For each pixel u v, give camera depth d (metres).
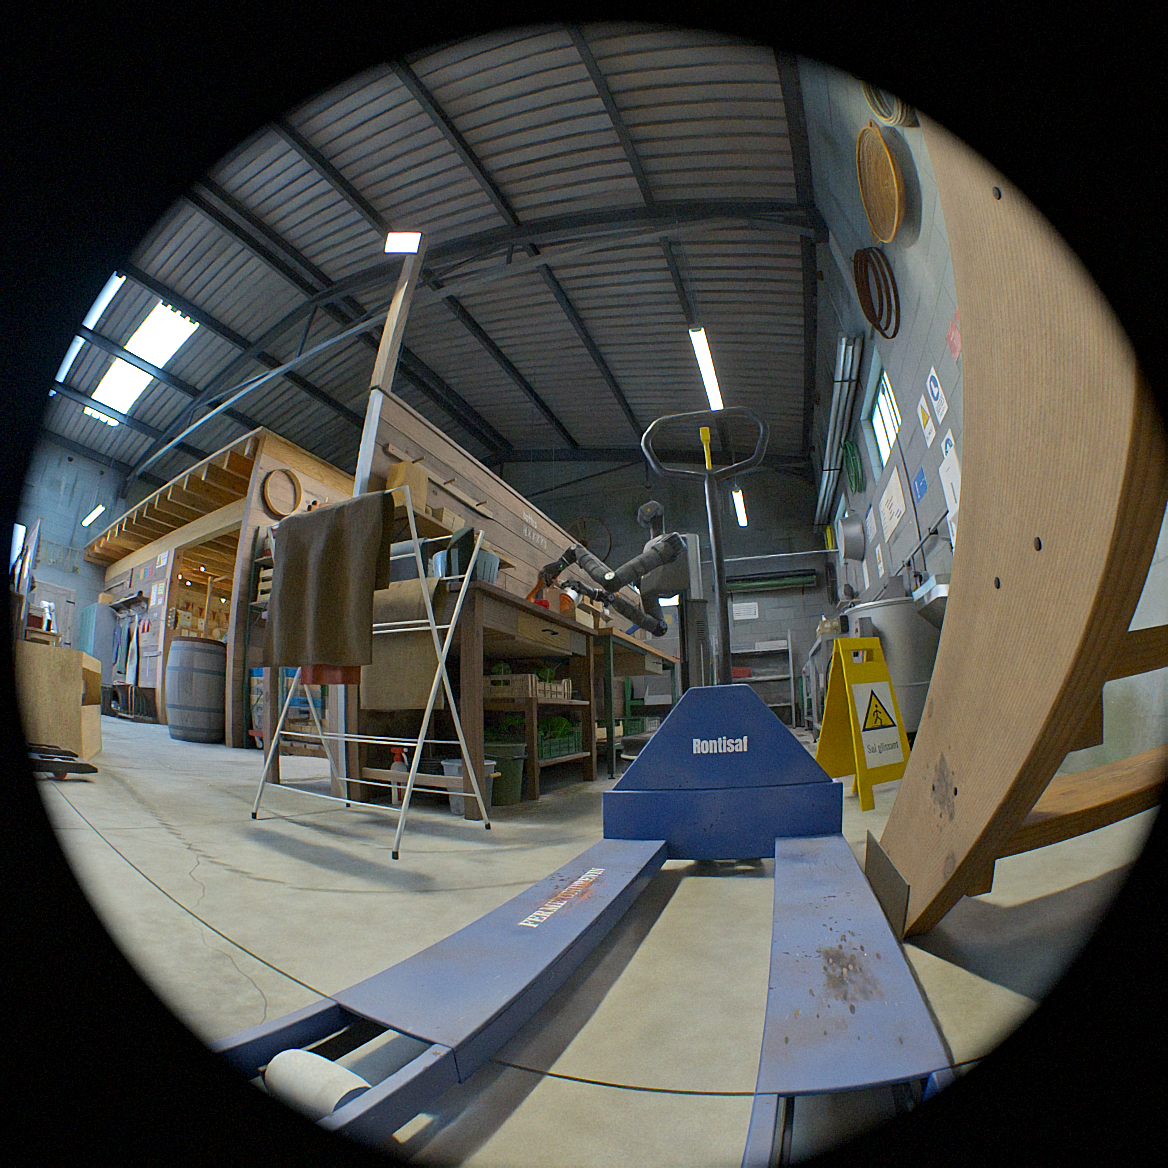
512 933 0.584
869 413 4.237
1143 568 0.173
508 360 7.497
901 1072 0.208
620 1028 0.456
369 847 1.243
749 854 1.047
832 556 7.826
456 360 7.620
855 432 4.708
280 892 0.782
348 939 0.643
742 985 0.537
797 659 8.423
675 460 9.492
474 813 1.738
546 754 2.453
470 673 1.836
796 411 7.654
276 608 1.441
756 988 0.523
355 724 1.965
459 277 5.561
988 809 0.348
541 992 0.466
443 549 2.813
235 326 5.494
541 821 1.755
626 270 5.207
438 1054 0.291
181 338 5.131
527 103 2.846
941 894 0.450
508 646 2.419
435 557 2.010
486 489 3.325
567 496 10.054
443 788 2.287
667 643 5.773
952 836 0.434
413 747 2.394
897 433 3.256
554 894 0.752
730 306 5.541
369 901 0.834
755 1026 0.429
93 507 6.253
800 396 7.198
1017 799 0.317
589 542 9.863
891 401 3.517
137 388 5.478
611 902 0.717
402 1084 0.239
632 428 9.360
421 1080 0.256
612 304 5.902
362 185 3.772
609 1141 0.251
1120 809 0.367
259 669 3.799
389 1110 0.212
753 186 3.580
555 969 0.507
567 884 0.806
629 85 2.588
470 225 4.579
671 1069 0.364
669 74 2.406
